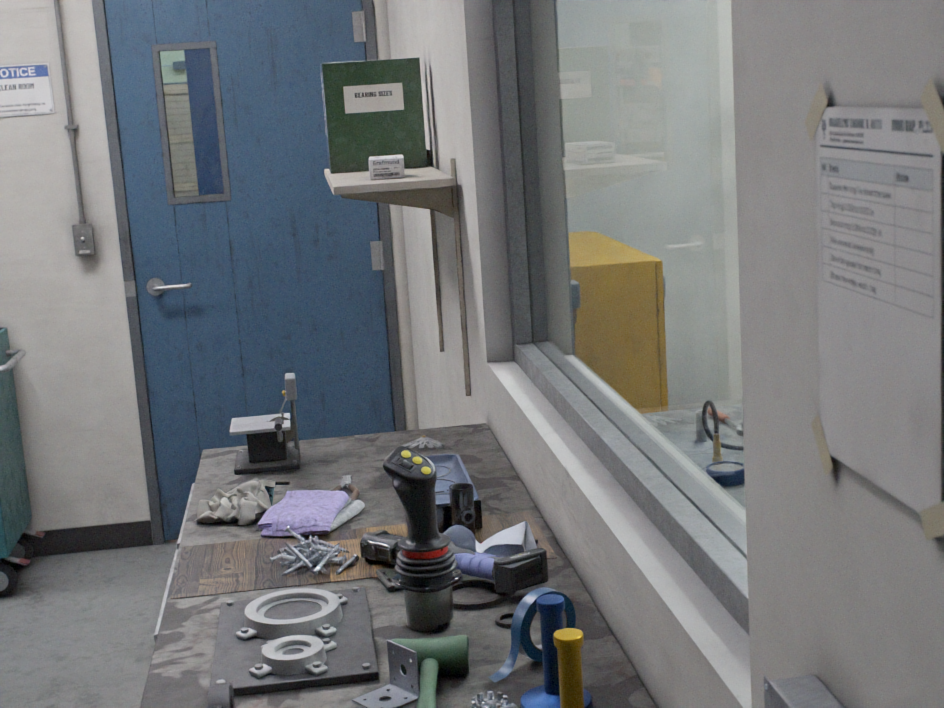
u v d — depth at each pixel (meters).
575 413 2.390
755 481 1.234
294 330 5.211
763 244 1.156
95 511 5.236
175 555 2.513
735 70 1.189
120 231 5.056
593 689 1.736
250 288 5.161
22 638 4.429
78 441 5.180
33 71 4.921
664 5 5.172
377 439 3.054
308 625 1.937
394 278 5.224
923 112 0.833
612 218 5.291
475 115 2.965
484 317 3.047
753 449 1.232
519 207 2.968
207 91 13.422
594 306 4.055
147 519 5.267
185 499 5.272
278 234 5.139
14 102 4.931
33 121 4.955
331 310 5.215
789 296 1.105
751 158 1.167
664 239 5.333
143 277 5.103
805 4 1.017
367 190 3.213
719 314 5.415
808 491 1.101
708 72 5.239
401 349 5.277
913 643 0.926
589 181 5.254
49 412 5.147
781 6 1.066
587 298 4.048
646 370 4.110
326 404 5.277
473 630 1.949
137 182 5.040
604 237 4.696
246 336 5.191
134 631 4.426
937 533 0.864
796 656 1.165
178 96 17.337
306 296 5.194
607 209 5.283
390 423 5.323
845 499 1.024
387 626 1.984
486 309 3.044
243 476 2.826
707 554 1.634
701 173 5.305
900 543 0.933
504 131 2.934
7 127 4.947
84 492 5.218
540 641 1.896
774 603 1.211
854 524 1.011
